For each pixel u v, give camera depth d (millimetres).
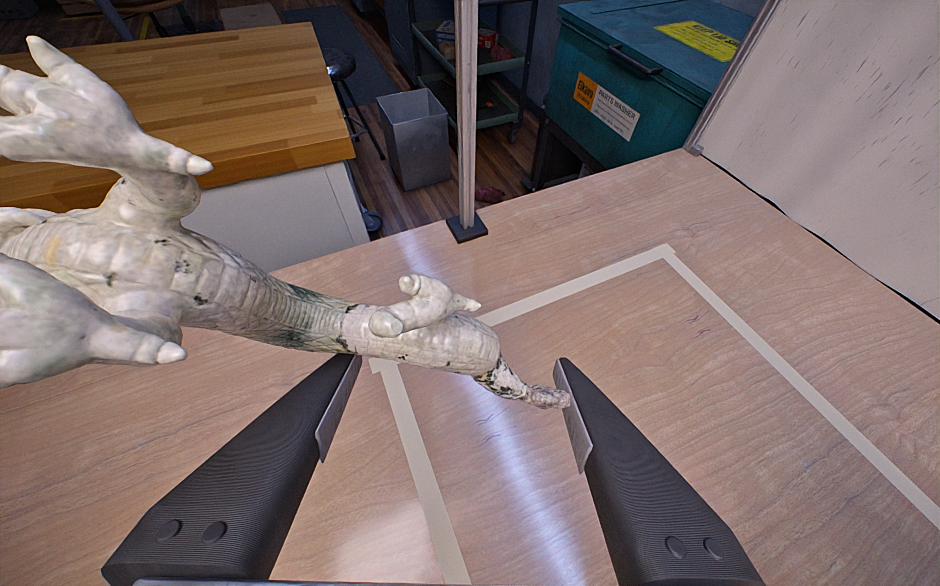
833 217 609
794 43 580
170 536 76
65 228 65
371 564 349
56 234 65
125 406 435
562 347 495
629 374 473
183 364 469
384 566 348
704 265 591
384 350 116
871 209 562
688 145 786
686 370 478
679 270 583
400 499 382
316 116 756
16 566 343
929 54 459
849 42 522
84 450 405
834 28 533
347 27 3402
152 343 55
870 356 496
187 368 465
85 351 51
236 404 439
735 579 80
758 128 670
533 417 437
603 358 486
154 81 835
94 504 374
